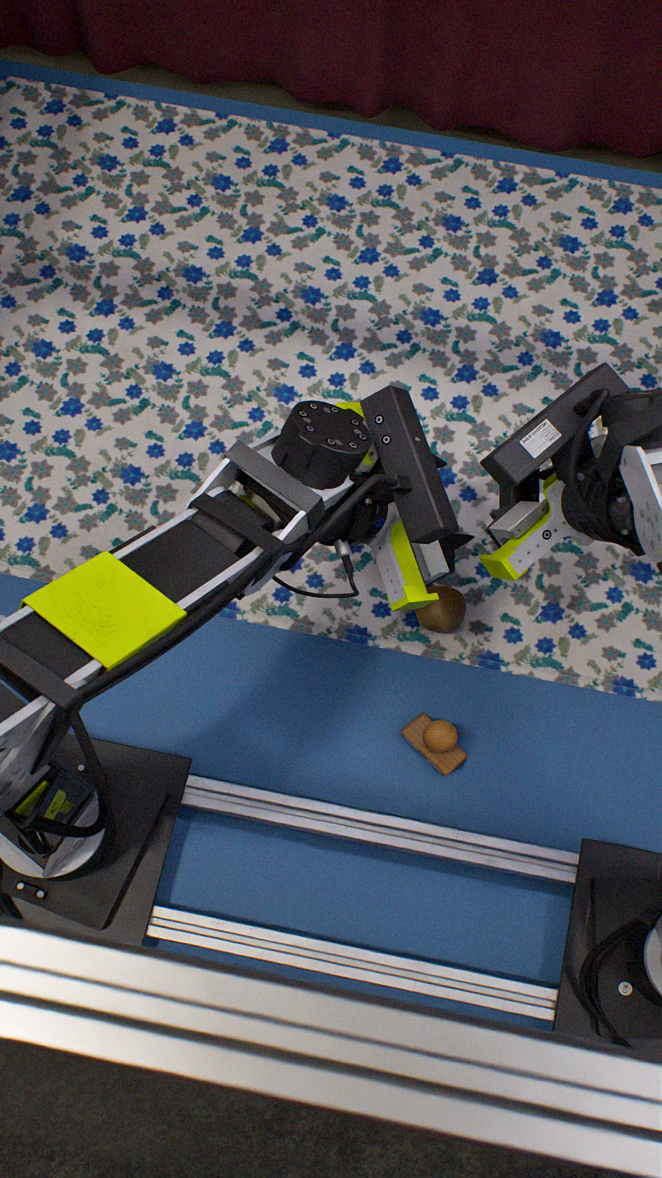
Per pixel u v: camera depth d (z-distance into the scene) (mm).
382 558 922
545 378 1262
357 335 1276
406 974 1040
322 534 815
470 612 1175
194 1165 1712
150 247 1309
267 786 1117
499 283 1299
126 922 1041
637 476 782
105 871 1040
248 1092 292
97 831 699
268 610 1173
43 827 742
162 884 1087
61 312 1281
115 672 668
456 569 1190
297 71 1332
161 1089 1745
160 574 755
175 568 764
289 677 1152
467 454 1232
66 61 1485
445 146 1359
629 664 1160
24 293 1288
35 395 1248
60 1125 1727
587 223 1326
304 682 1151
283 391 1253
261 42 1329
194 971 300
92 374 1257
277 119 1368
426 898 1086
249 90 1474
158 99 1375
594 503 871
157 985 299
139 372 1258
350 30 1265
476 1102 291
